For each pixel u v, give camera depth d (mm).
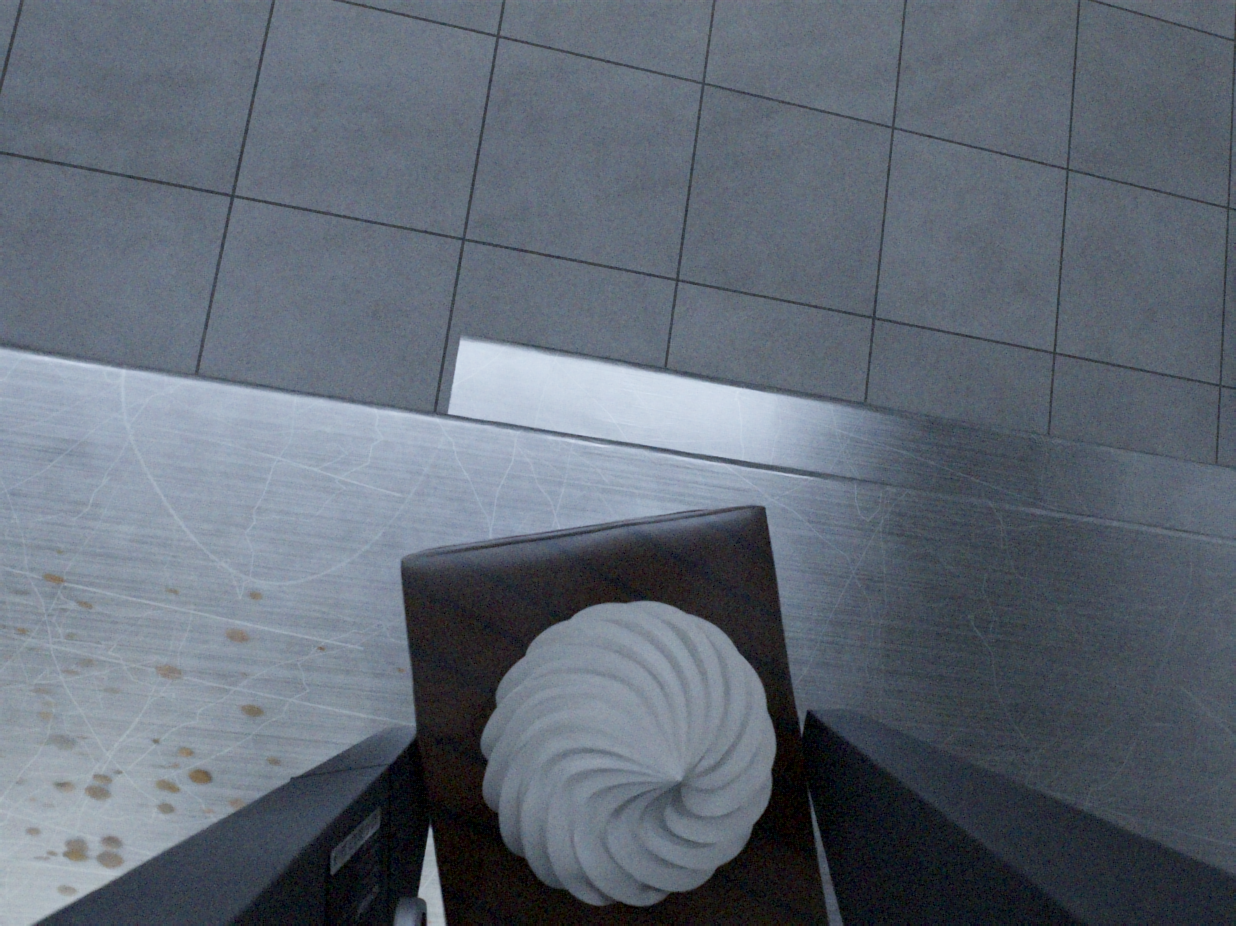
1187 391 1226
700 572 109
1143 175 1248
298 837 69
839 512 158
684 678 88
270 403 142
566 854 86
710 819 87
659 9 1135
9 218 966
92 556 135
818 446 212
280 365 1004
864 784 90
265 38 1038
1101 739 163
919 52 1200
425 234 1050
